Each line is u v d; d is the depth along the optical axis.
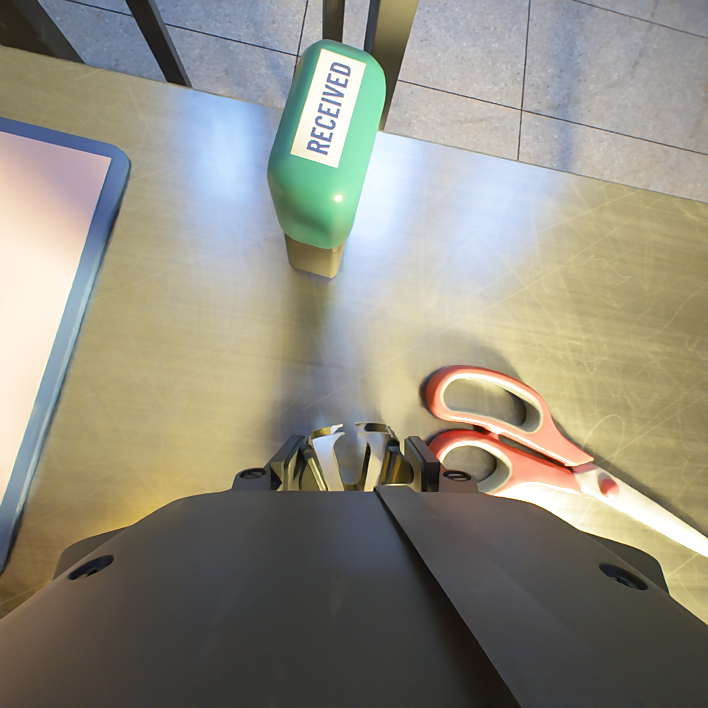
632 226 0.190
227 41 1.140
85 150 0.153
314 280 0.162
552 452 0.157
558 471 0.155
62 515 0.137
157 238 0.155
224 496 0.070
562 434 0.170
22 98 0.155
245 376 0.153
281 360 0.156
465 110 1.230
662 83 1.367
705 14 1.444
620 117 1.319
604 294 0.183
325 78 0.090
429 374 0.164
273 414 0.153
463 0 1.288
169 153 0.161
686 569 0.170
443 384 0.152
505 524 0.056
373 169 0.173
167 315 0.152
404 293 0.168
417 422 0.161
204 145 0.163
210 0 1.150
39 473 0.138
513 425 0.155
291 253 0.138
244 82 1.131
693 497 0.175
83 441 0.141
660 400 0.179
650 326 0.184
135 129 0.160
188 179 0.160
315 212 0.094
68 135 0.153
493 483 0.153
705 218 0.198
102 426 0.143
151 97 0.163
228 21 1.150
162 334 0.150
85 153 0.152
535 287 0.178
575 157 1.269
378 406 0.159
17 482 0.134
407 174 0.176
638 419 0.176
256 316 0.157
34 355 0.140
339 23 0.564
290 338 0.158
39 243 0.145
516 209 0.182
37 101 0.155
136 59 1.091
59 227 0.147
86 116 0.158
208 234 0.158
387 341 0.164
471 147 1.215
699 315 0.189
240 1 1.165
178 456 0.145
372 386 0.160
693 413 0.181
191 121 0.164
